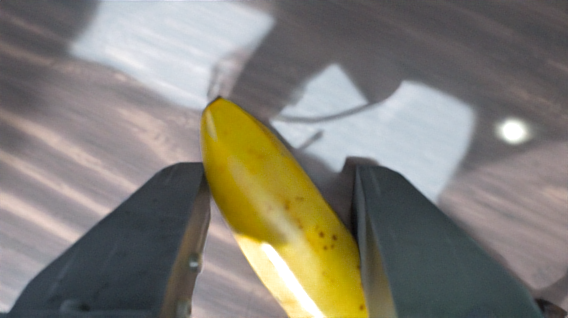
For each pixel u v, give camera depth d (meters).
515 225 0.172
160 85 0.170
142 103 0.171
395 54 0.167
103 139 0.173
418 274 0.109
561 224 0.172
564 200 0.171
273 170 0.140
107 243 0.116
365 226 0.136
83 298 0.100
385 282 0.108
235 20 0.167
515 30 0.165
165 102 0.171
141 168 0.174
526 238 0.173
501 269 0.111
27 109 0.172
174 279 0.110
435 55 0.166
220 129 0.143
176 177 0.145
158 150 0.173
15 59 0.170
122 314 0.088
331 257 0.140
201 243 0.146
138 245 0.116
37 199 0.176
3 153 0.174
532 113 0.168
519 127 0.168
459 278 0.108
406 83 0.168
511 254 0.174
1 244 0.178
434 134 0.169
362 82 0.168
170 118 0.171
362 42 0.167
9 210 0.177
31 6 0.168
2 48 0.170
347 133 0.170
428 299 0.102
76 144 0.173
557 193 0.171
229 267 0.177
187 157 0.173
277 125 0.171
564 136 0.168
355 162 0.171
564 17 0.164
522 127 0.168
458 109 0.168
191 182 0.142
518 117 0.168
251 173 0.138
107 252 0.113
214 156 0.142
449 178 0.171
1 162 0.175
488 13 0.164
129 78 0.170
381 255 0.114
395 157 0.171
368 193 0.139
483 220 0.172
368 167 0.153
